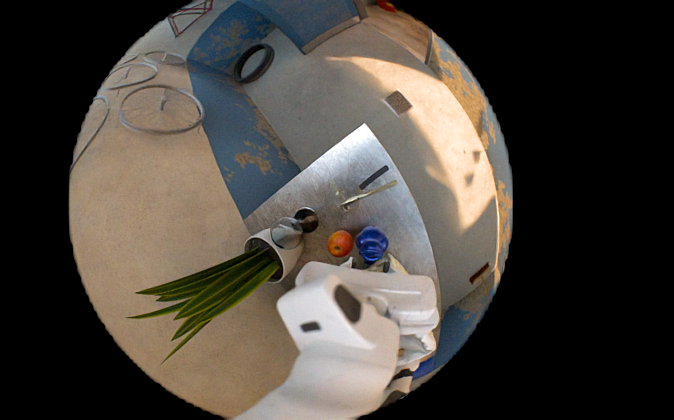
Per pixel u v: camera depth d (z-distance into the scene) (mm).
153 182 361
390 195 297
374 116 909
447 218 716
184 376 106
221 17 544
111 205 206
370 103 894
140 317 95
